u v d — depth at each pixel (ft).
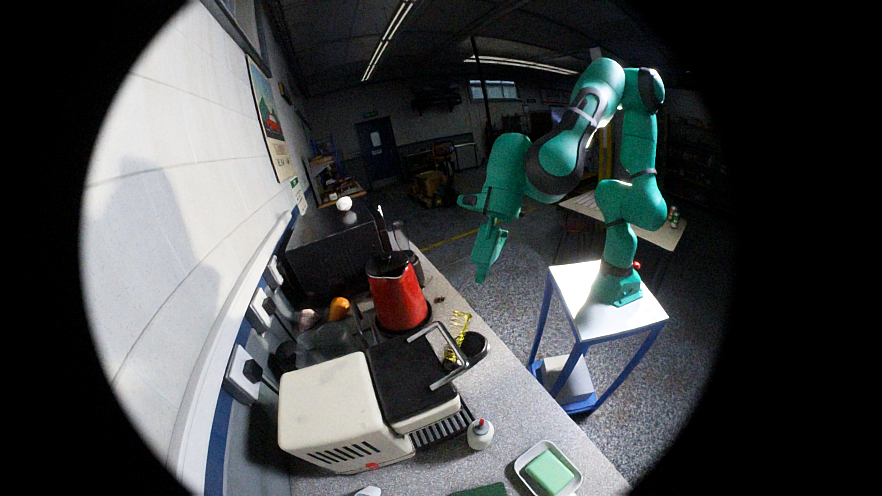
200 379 0.688
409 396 0.803
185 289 0.928
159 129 0.783
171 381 0.558
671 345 2.699
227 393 0.916
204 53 1.217
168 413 0.437
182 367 0.675
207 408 0.624
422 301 2.053
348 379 0.922
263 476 0.719
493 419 1.179
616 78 0.848
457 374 0.811
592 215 4.298
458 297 2.374
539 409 1.131
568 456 0.764
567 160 0.901
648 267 5.019
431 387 0.807
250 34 3.006
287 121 6.180
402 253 1.991
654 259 5.170
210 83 1.458
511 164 1.283
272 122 3.972
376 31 9.879
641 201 1.260
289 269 3.113
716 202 4.794
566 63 17.575
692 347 2.252
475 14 8.712
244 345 1.350
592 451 0.714
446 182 13.455
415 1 5.580
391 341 1.094
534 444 0.929
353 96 18.168
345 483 0.904
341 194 9.137
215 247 1.413
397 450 0.882
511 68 21.317
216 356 0.888
